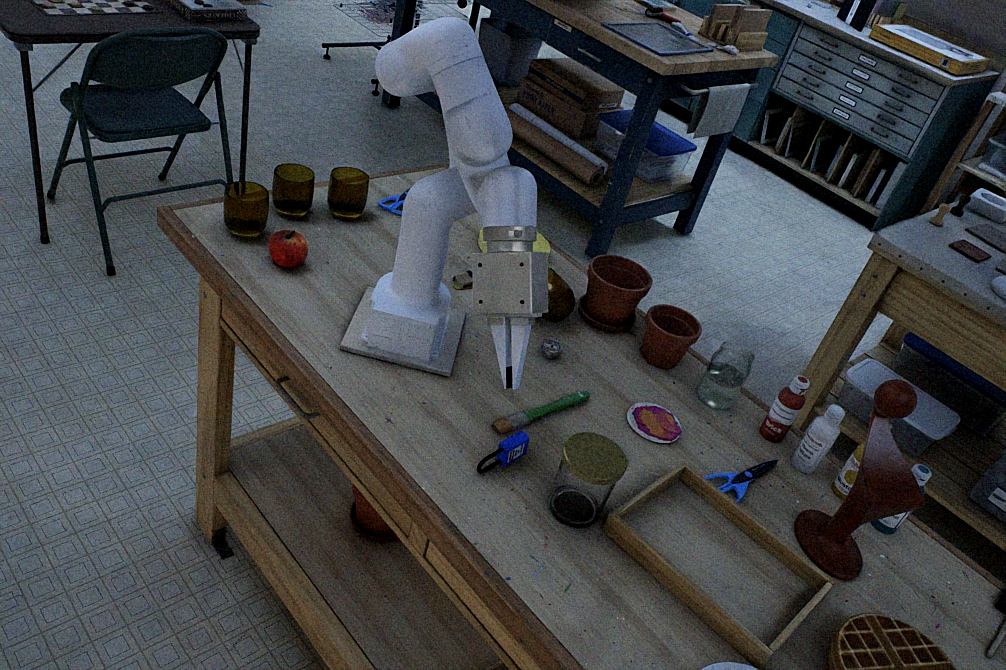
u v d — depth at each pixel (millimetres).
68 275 2657
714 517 1228
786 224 4381
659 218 4063
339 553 1760
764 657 1024
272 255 1463
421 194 1229
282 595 1728
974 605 1221
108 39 2337
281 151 3675
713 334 3317
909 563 1259
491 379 1371
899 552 1273
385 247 1618
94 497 2020
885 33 4304
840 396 2789
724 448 1373
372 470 1193
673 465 1309
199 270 1469
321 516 1826
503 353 1200
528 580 1063
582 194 3501
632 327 1602
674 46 3186
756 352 3287
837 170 4709
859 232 4535
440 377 1343
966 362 2339
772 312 3579
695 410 1438
